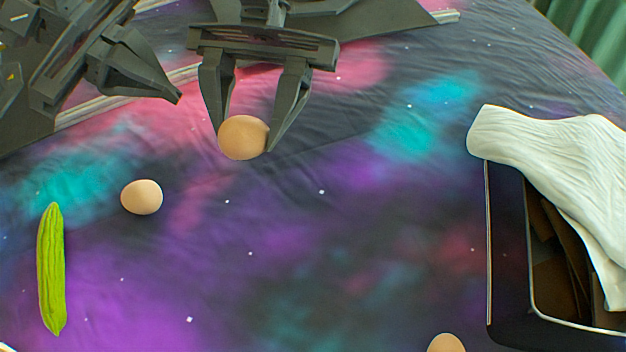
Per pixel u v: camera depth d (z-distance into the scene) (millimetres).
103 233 457
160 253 446
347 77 597
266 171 505
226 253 449
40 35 260
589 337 322
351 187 495
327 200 485
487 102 580
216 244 454
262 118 551
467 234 466
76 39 272
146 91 319
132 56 288
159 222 467
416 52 635
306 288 430
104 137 535
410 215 477
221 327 407
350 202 484
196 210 476
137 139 532
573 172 384
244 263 443
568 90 610
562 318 393
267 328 408
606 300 350
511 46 663
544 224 406
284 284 432
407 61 621
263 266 442
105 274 431
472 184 502
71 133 541
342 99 572
